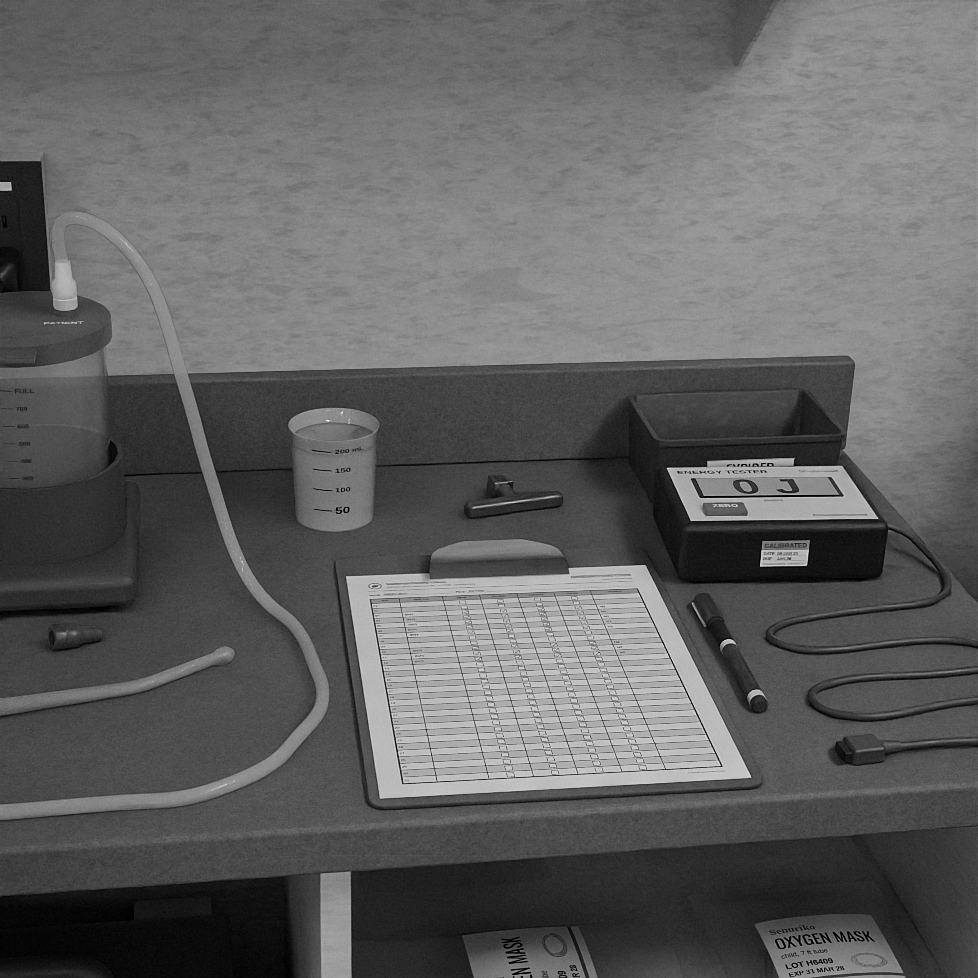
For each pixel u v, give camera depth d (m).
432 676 1.127
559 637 1.180
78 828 0.972
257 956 1.646
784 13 1.366
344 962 1.043
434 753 1.045
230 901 1.617
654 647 1.171
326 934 1.032
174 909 1.588
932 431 1.535
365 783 1.021
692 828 1.019
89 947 1.375
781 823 1.027
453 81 1.347
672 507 1.279
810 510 1.270
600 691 1.116
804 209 1.434
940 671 1.150
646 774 1.031
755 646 1.184
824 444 1.376
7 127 1.309
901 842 1.354
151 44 1.301
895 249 1.461
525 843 1.004
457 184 1.380
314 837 0.980
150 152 1.333
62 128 1.315
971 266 1.478
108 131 1.321
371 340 1.421
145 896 1.600
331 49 1.323
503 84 1.354
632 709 1.097
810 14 1.370
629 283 1.436
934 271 1.474
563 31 1.345
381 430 1.429
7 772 1.020
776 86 1.389
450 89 1.349
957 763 1.058
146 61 1.305
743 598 1.248
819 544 1.256
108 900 1.595
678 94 1.379
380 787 1.010
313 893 1.094
